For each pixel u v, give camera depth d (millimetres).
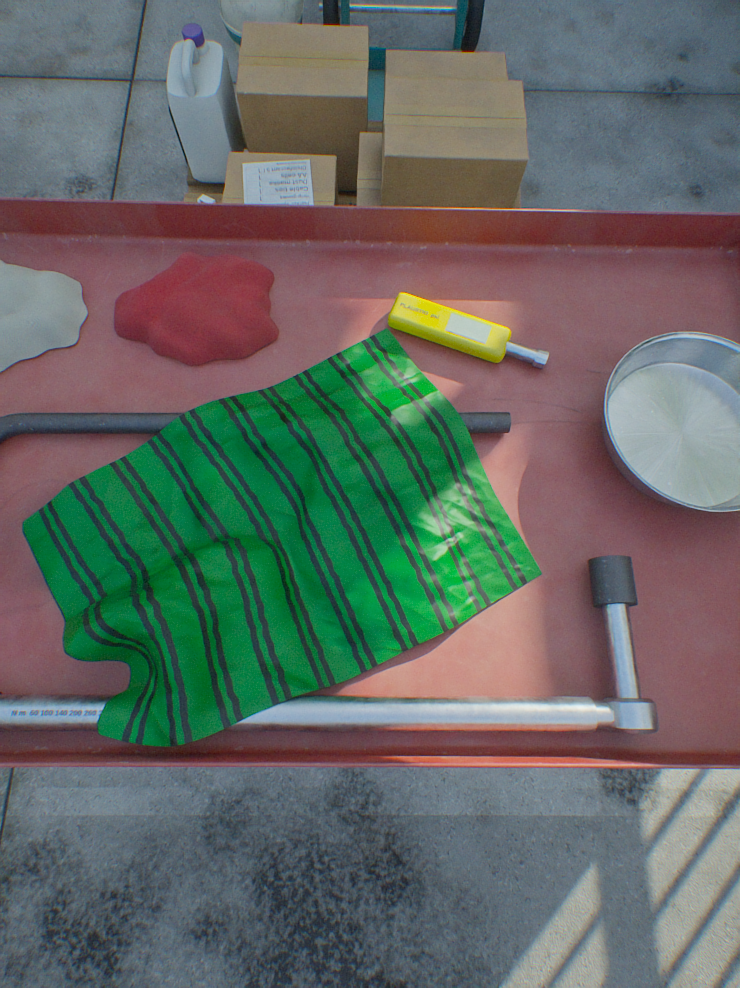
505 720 381
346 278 516
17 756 380
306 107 1244
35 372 482
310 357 492
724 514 458
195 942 1087
